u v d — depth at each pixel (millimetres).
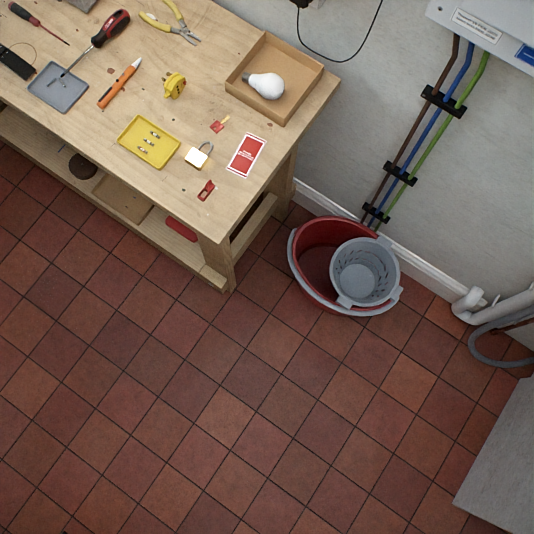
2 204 2056
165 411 1866
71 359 1908
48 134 1884
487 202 1337
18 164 2099
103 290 1974
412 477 1818
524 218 1300
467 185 1329
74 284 1978
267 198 1843
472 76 1024
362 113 1343
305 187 1919
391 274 1735
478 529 1779
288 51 1236
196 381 1893
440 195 1441
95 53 1251
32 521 1772
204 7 1287
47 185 2078
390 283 1726
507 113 1049
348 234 1863
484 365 1917
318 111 1223
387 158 1447
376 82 1210
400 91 1186
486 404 1882
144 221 1805
